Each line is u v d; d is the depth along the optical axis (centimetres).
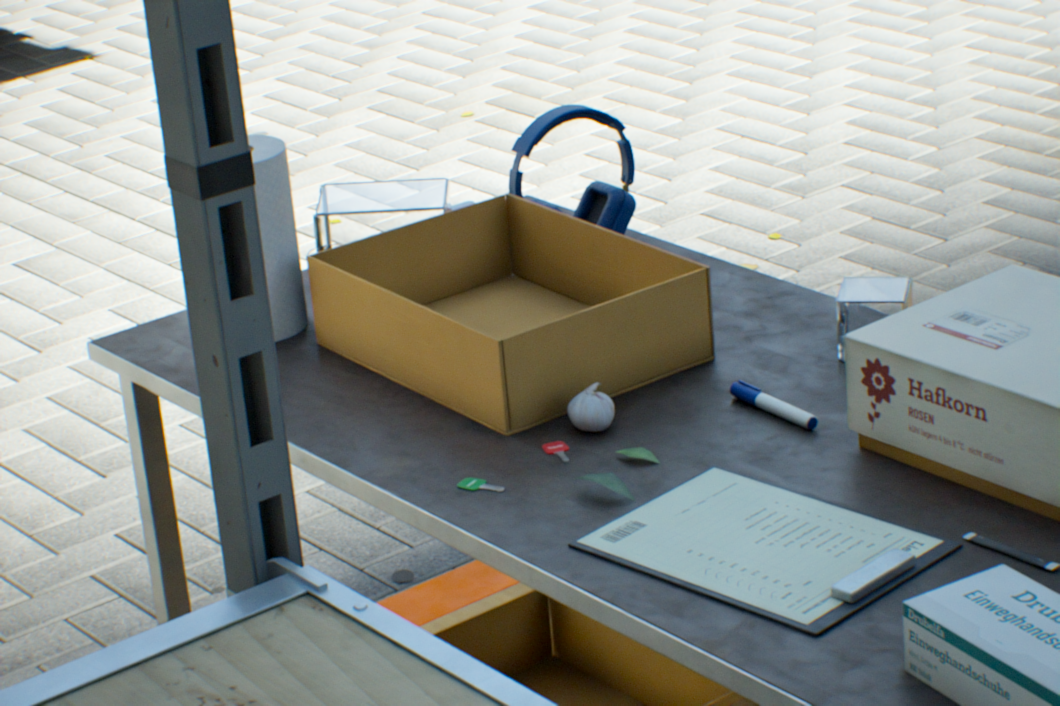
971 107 640.0
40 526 461.8
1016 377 259.3
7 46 772.1
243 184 128.6
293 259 319.6
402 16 766.6
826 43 702.6
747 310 316.9
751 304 318.6
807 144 624.2
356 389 304.2
